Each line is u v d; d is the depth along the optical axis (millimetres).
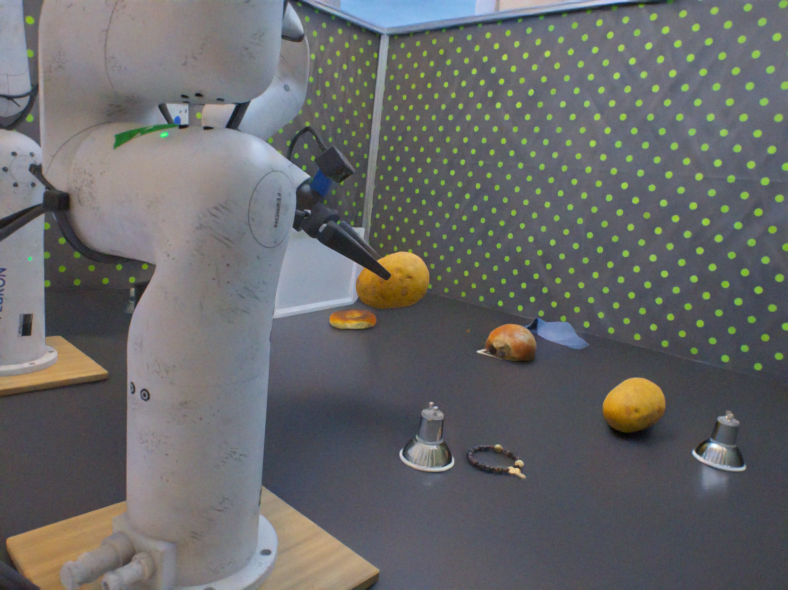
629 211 1319
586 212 1391
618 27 1303
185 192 316
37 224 725
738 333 1182
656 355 1253
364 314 1222
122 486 519
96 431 620
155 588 364
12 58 660
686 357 1256
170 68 321
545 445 713
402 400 817
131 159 334
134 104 377
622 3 1285
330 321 1208
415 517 523
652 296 1298
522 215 1512
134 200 330
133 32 314
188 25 305
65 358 802
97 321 1047
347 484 569
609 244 1358
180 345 338
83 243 383
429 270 1743
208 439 355
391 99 1798
